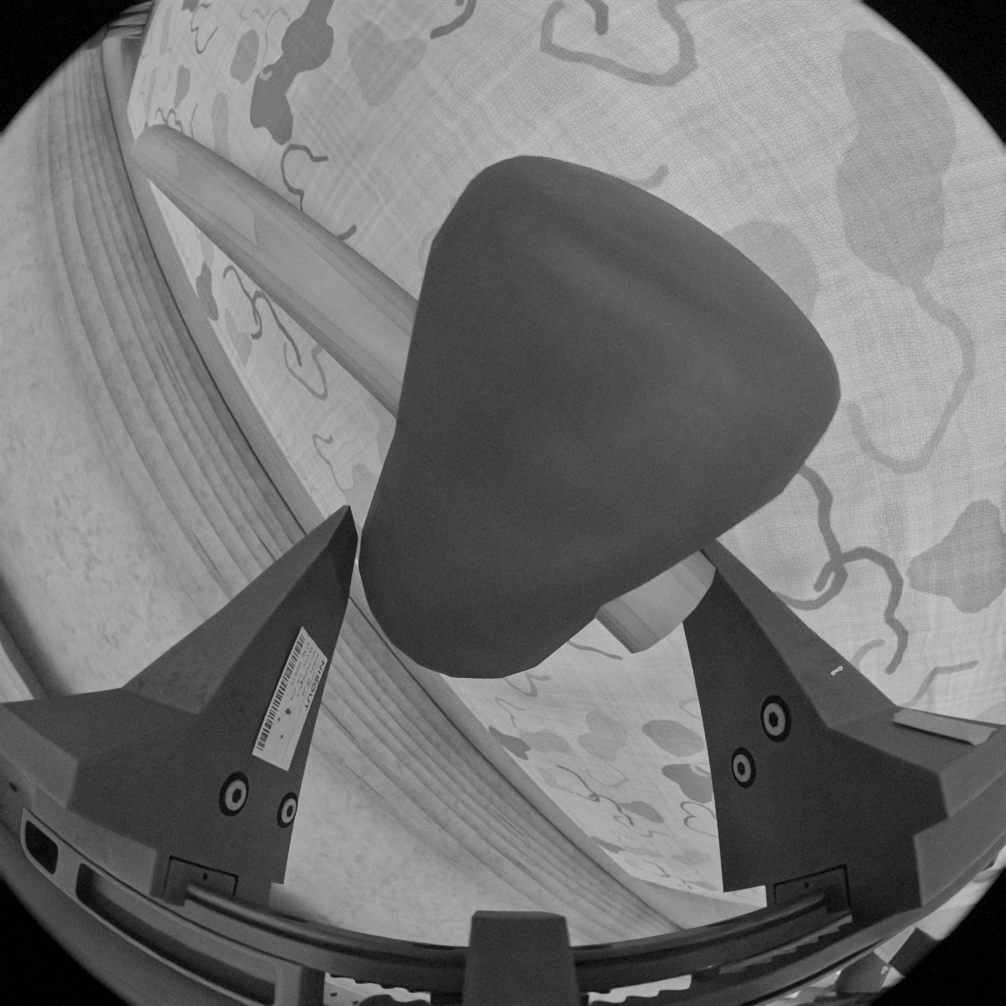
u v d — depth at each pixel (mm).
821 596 90
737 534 98
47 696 152
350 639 287
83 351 193
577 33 52
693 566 70
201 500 241
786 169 50
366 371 83
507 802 333
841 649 92
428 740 305
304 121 99
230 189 93
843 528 79
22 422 171
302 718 74
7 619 147
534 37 56
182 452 237
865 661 88
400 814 274
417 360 51
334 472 205
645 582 66
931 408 55
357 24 67
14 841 78
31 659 154
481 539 57
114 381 209
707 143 56
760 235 61
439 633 81
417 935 262
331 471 207
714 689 77
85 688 178
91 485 207
